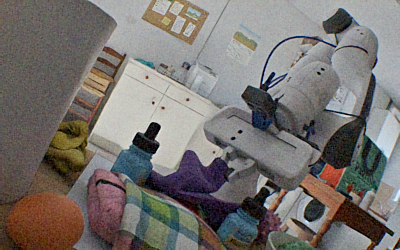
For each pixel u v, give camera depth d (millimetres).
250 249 389
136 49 3057
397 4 1544
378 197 3135
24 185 222
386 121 2962
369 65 509
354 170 1417
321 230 1274
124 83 2557
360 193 1450
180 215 270
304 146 391
